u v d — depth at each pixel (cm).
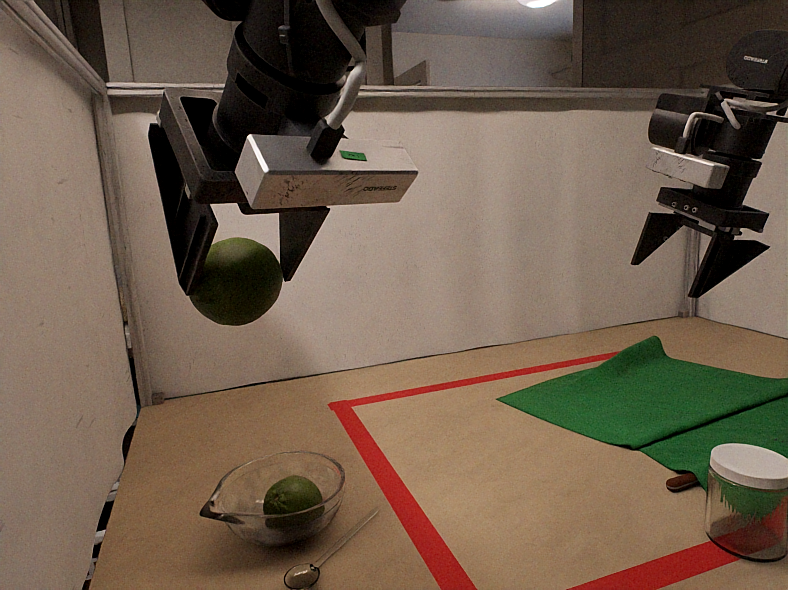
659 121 65.9
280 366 111.7
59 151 64.9
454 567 54.8
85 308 68.8
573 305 132.7
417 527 61.5
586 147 126.7
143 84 92.2
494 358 118.3
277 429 88.6
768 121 58.3
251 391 106.1
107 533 63.4
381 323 116.9
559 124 123.7
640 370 106.0
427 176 115.1
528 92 117.1
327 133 24.0
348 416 92.2
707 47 170.8
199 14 143.9
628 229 135.3
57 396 54.2
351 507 66.0
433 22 417.6
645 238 70.0
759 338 122.7
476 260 122.8
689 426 80.4
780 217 120.0
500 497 66.5
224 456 80.5
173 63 143.6
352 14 23.7
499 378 106.2
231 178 28.5
